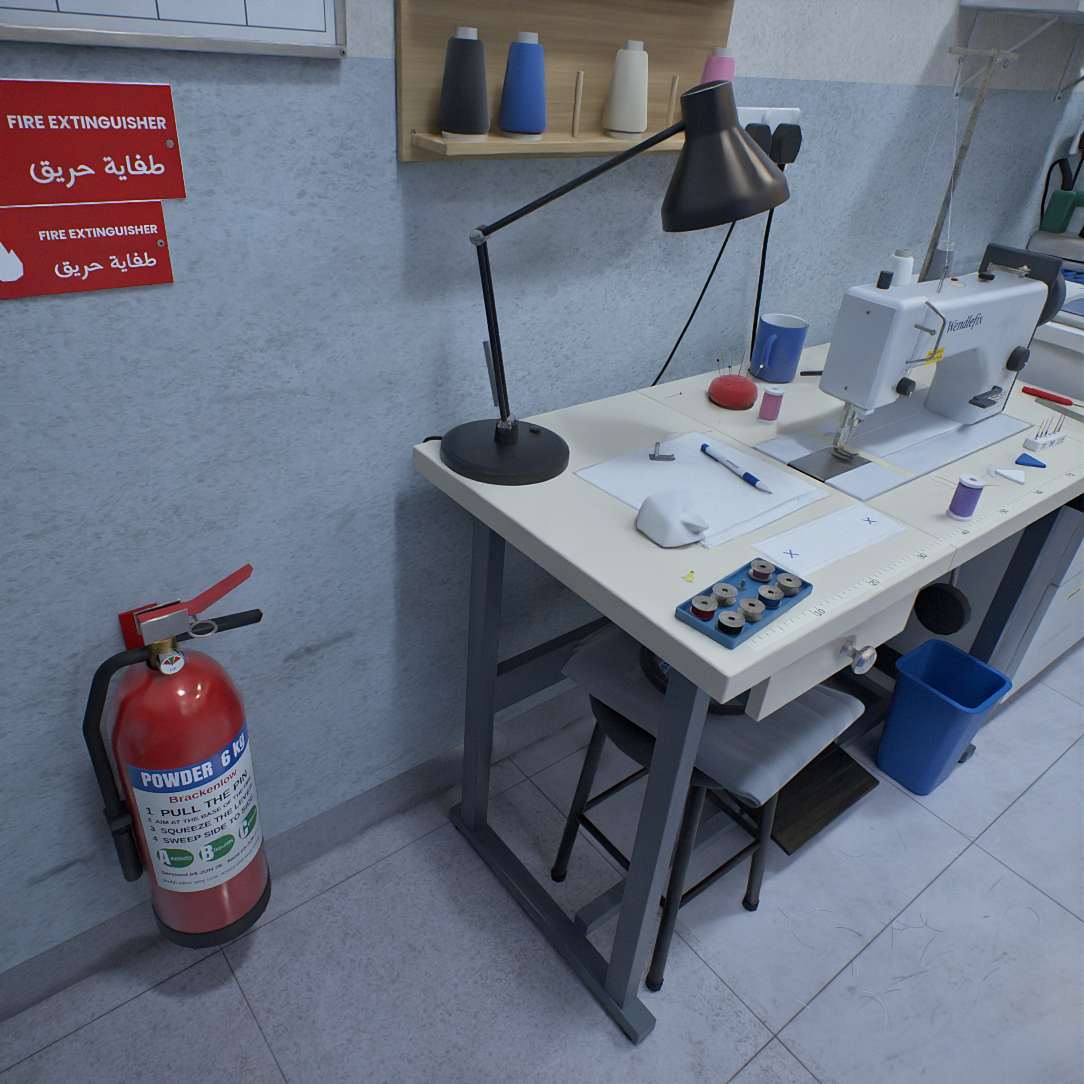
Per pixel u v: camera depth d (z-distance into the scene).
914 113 1.531
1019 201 1.943
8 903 1.090
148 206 0.814
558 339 1.237
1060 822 1.638
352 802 1.434
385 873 1.422
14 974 1.150
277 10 0.799
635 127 1.043
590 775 1.293
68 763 1.050
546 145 0.965
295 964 1.277
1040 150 1.893
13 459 0.847
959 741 1.566
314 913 1.351
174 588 1.029
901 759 1.661
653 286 1.312
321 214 0.928
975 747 1.741
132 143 0.782
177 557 1.012
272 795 1.304
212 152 0.831
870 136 1.481
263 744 1.242
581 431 1.185
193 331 0.900
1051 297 1.277
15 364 0.809
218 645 1.109
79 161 0.763
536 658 1.345
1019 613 1.681
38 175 0.749
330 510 1.121
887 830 1.586
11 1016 1.181
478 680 1.279
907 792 1.672
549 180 1.097
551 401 1.288
